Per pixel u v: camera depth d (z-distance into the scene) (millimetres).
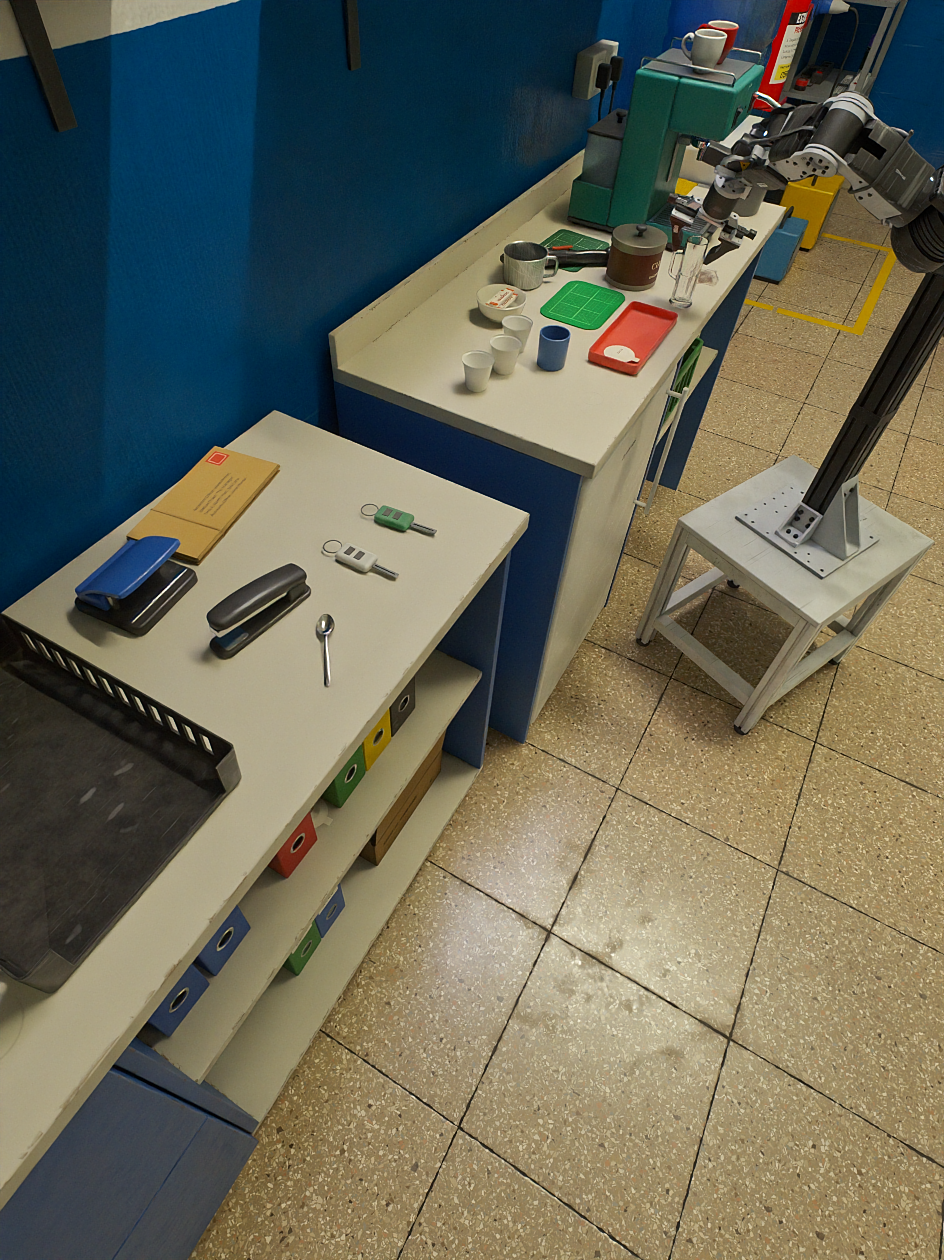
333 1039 1420
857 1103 1398
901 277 3642
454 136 1373
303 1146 1314
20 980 587
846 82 3786
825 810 1779
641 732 1895
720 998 1499
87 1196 711
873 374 1404
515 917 1581
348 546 988
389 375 1281
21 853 712
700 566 2297
